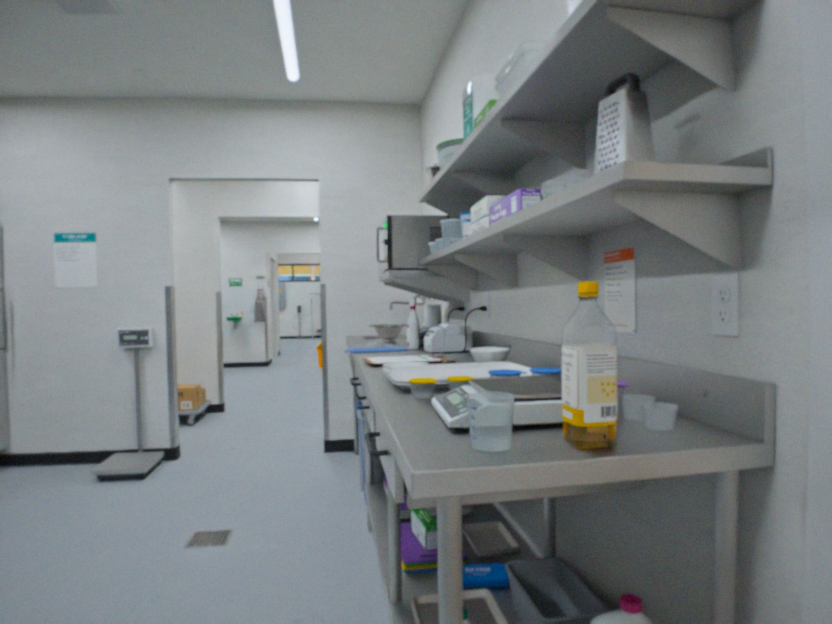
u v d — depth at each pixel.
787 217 0.842
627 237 1.322
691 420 1.052
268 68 3.469
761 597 0.899
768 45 0.862
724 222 0.937
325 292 4.100
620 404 1.235
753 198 0.913
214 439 4.566
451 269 2.674
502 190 2.097
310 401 6.322
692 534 1.088
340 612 1.954
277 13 2.714
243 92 3.855
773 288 0.875
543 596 1.569
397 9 2.792
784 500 0.854
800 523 0.822
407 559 1.789
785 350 0.853
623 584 1.358
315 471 3.660
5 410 3.689
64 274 3.795
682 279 1.114
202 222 5.657
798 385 0.828
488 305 2.496
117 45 3.061
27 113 3.736
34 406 3.776
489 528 2.092
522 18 1.979
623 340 1.352
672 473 0.842
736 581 0.961
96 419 3.848
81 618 1.891
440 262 2.525
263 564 2.331
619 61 1.117
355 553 2.433
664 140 1.160
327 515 2.885
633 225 1.294
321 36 3.064
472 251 1.995
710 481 1.035
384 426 1.162
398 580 1.593
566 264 1.517
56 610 1.937
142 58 3.245
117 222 3.852
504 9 2.176
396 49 3.252
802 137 0.806
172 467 3.768
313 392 6.965
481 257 2.087
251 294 9.894
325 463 3.843
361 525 2.747
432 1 2.720
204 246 5.664
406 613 1.535
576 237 1.521
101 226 3.835
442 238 2.813
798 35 0.801
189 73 3.496
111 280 3.852
